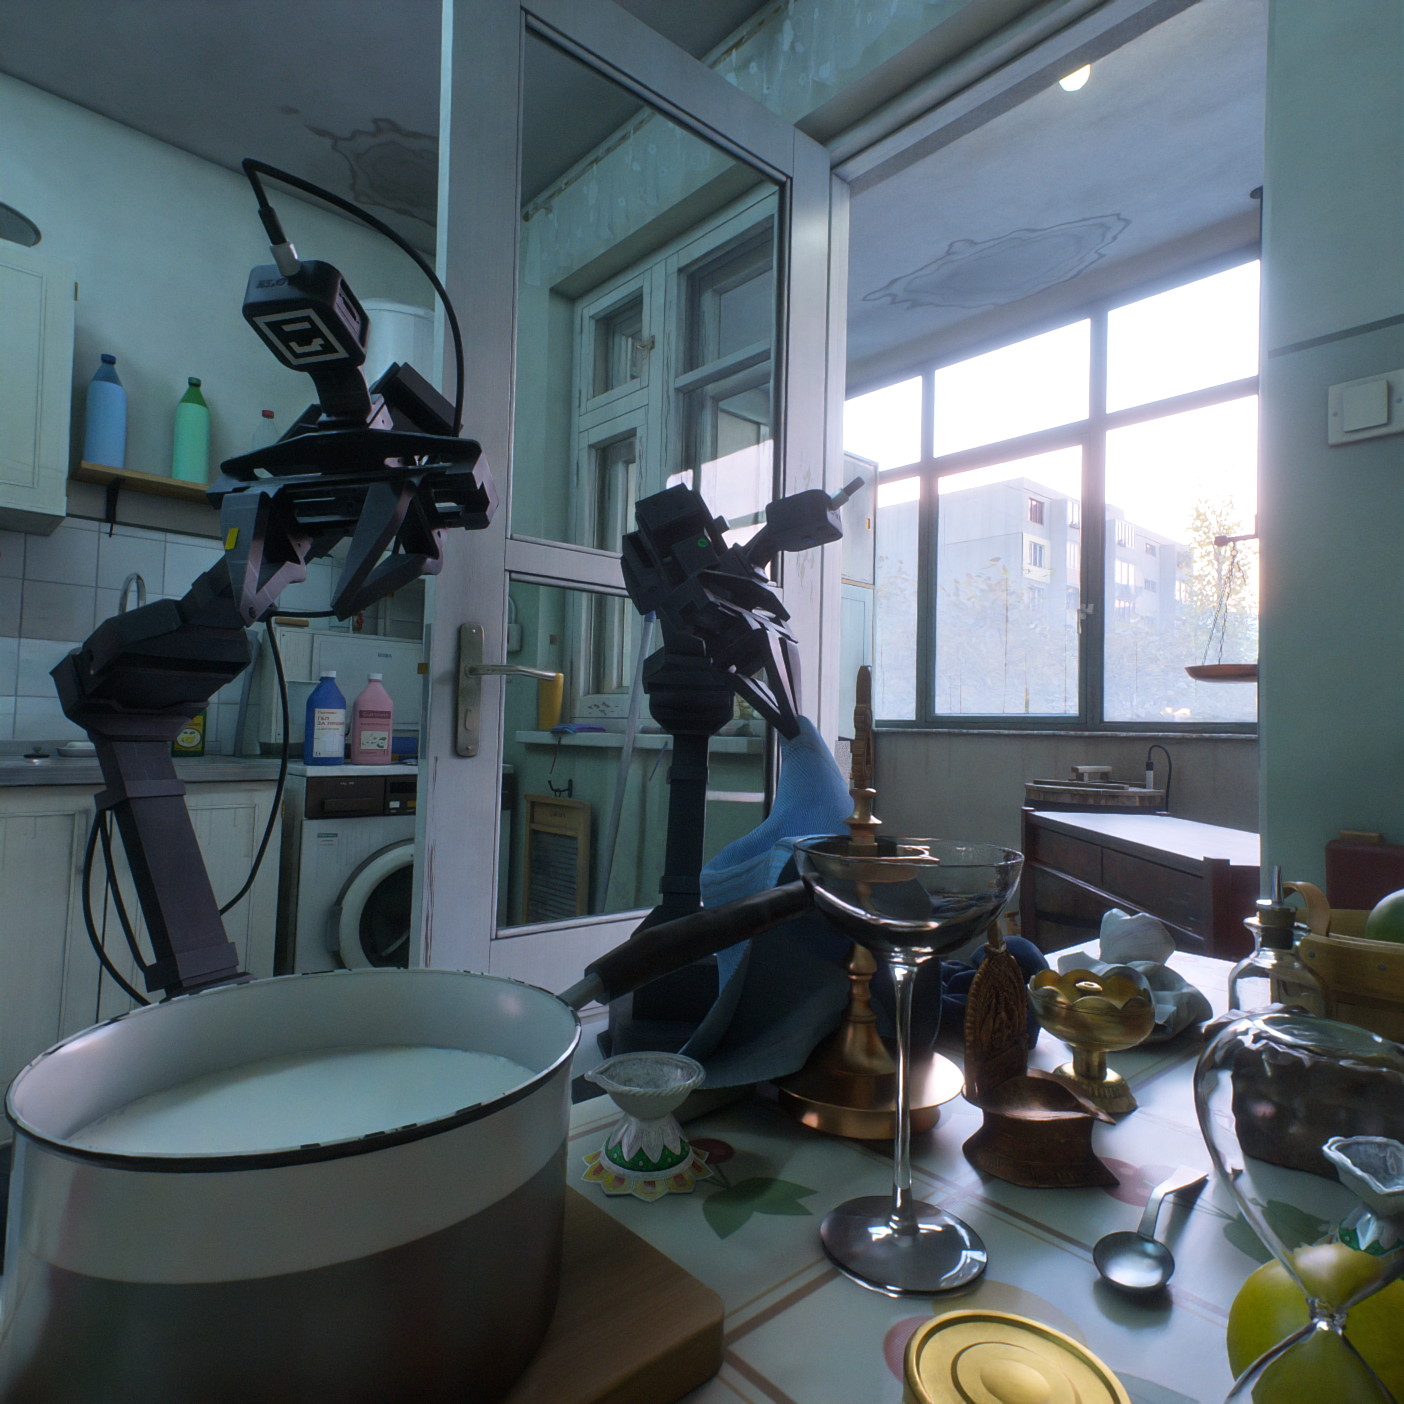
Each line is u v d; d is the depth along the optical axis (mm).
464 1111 238
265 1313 215
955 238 2925
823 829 631
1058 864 2262
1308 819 1171
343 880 2297
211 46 2212
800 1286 341
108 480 2395
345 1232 222
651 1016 883
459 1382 240
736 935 417
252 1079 334
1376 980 575
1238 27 2079
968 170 2582
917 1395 268
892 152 1973
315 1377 219
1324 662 1167
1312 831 1167
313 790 2247
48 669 2360
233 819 2091
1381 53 1165
